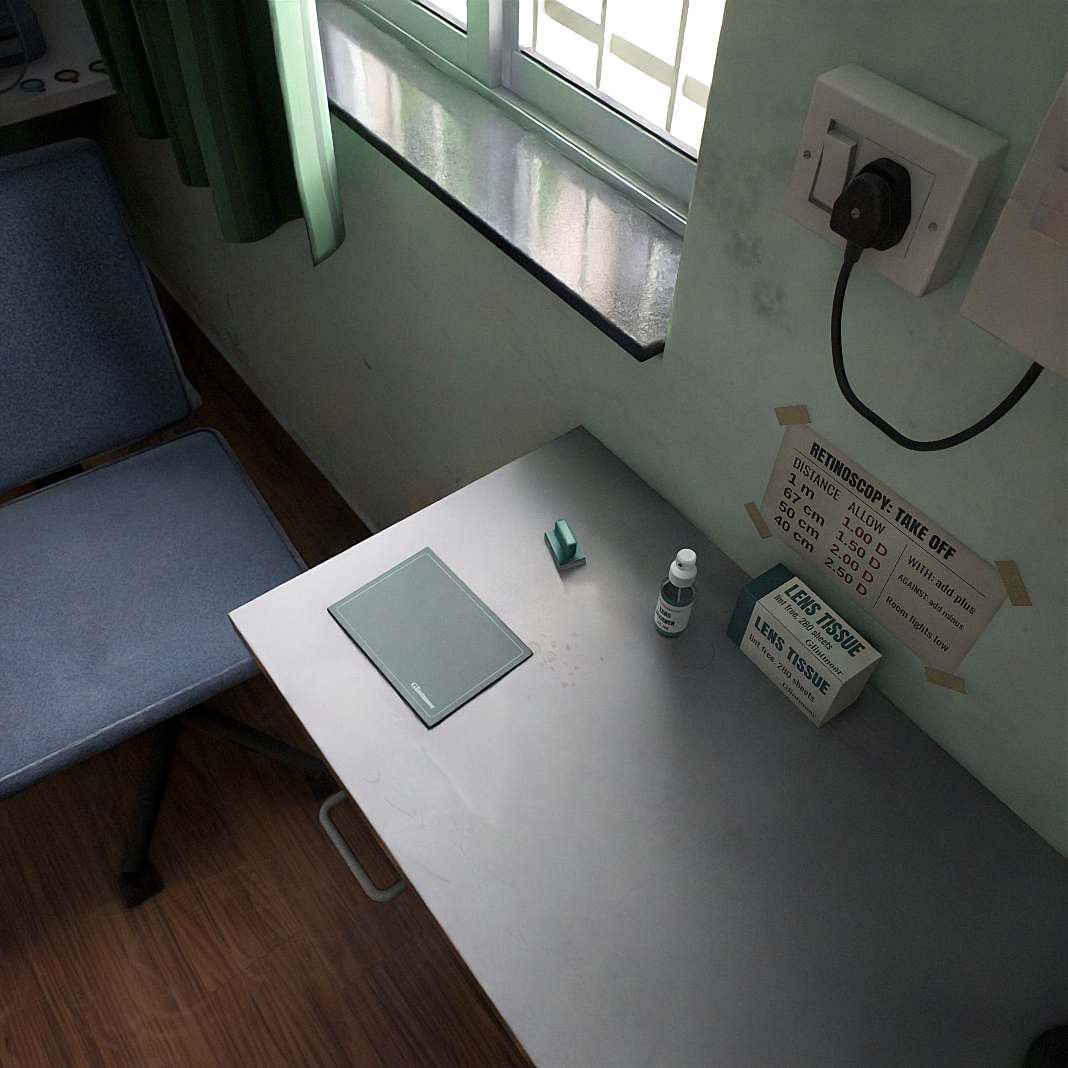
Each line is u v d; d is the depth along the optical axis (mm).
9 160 1105
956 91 512
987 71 494
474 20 1032
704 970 657
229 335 1993
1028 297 441
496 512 913
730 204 682
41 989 1376
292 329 1631
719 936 672
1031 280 436
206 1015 1360
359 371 1461
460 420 1240
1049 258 425
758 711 785
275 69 1023
